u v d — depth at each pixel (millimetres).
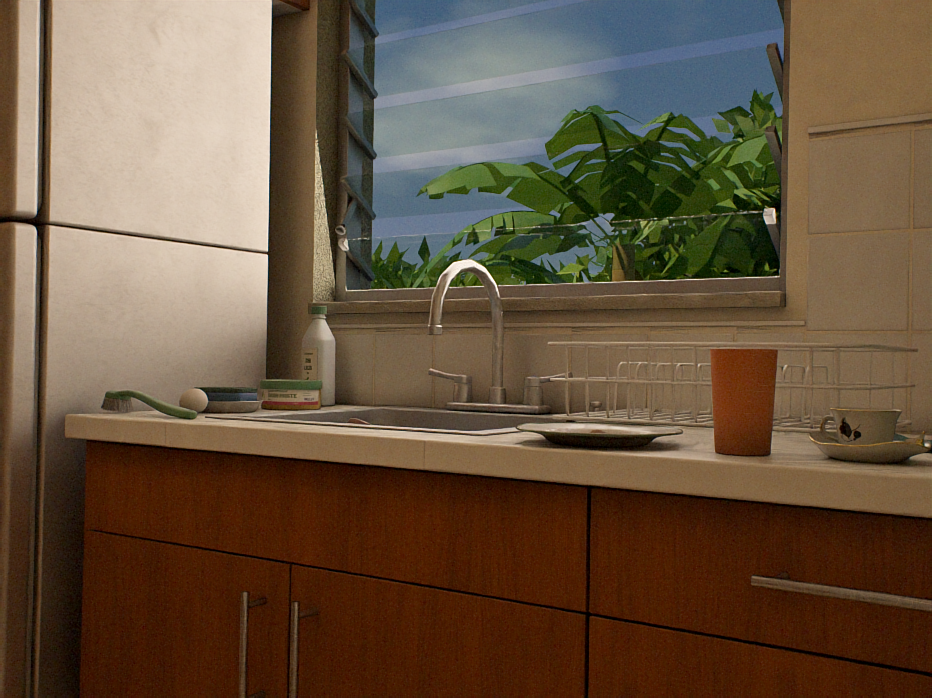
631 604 1097
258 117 2042
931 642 932
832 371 1457
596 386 1770
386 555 1285
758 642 1032
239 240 2000
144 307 1810
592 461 1104
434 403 1965
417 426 1859
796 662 999
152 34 1822
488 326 1895
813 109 1574
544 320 1832
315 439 1329
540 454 1140
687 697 1060
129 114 1781
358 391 2072
